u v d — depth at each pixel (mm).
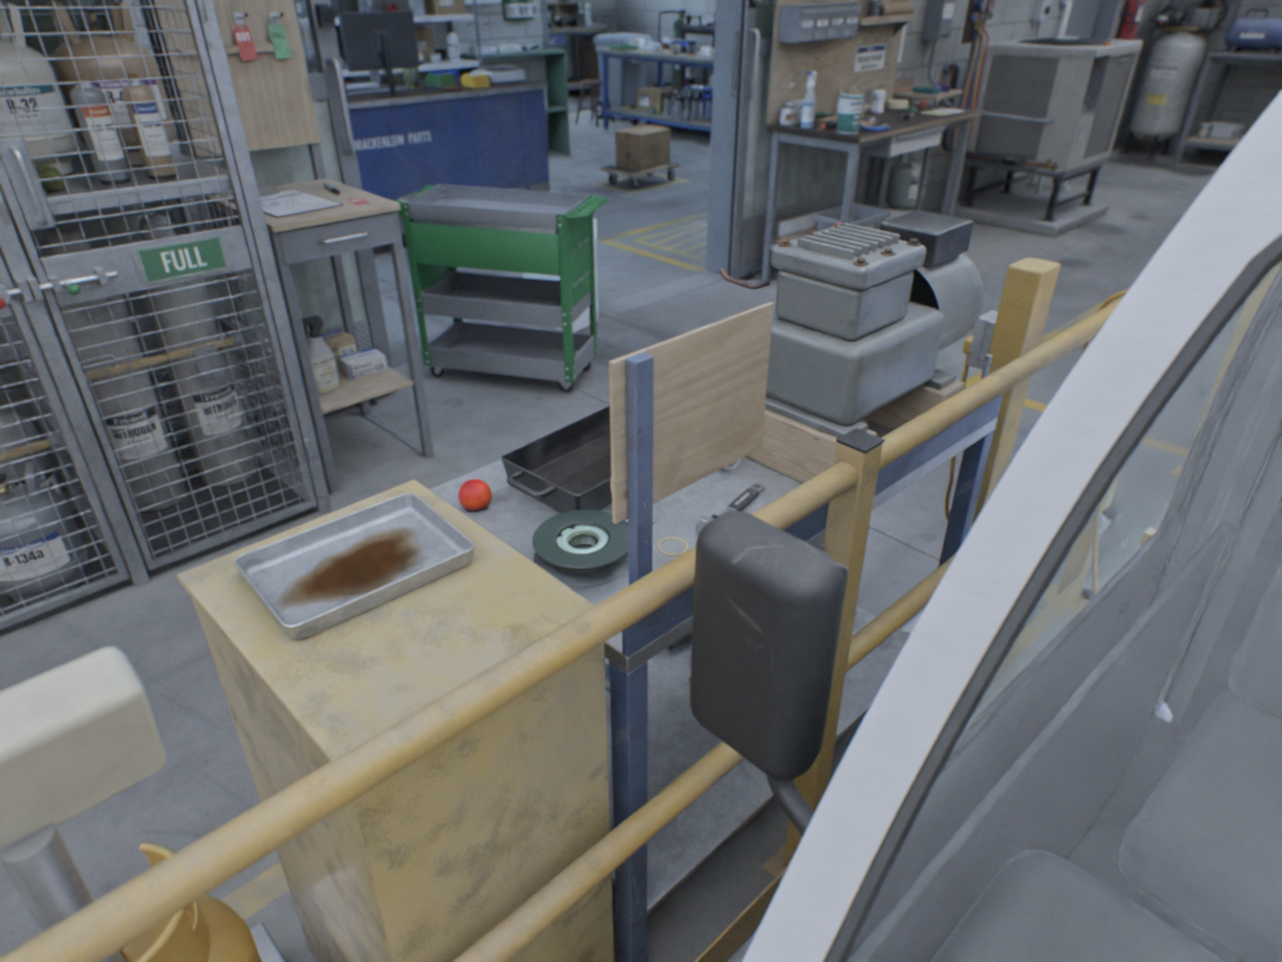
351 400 2967
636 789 1313
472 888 1111
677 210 6559
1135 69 8145
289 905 1721
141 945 1194
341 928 1243
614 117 10245
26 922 1701
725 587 900
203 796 1944
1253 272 736
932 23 5521
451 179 5688
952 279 1592
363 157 5229
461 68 7628
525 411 3606
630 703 1211
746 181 4837
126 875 1782
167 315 2734
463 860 1075
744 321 1114
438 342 3923
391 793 940
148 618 2467
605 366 4013
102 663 713
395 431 3425
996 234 5944
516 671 898
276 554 1178
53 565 2460
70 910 755
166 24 2599
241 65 2771
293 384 2691
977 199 6499
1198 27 7592
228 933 1242
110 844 1843
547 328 4432
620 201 6806
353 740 913
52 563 2456
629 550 1119
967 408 1455
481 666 1007
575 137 9286
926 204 6441
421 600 1112
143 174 2364
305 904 1420
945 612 831
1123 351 787
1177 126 7948
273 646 1038
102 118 2177
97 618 2469
